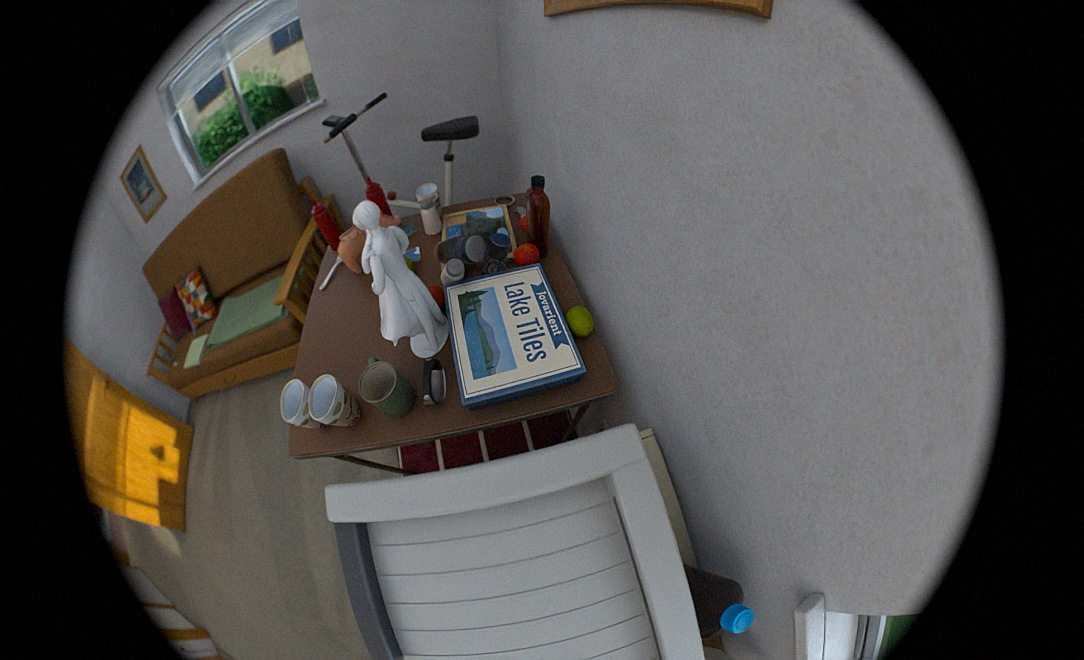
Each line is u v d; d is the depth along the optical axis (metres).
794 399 0.187
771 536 0.201
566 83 0.440
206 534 0.640
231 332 0.922
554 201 0.776
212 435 1.012
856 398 0.117
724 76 0.141
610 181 0.437
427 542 0.237
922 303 0.050
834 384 0.140
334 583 0.751
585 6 0.224
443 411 0.504
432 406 0.508
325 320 0.614
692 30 0.131
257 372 1.122
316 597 0.685
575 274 0.766
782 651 0.101
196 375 0.885
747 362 0.248
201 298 0.881
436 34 0.709
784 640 0.111
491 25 0.733
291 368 1.306
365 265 0.328
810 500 0.156
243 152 0.728
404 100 0.975
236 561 0.636
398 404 0.453
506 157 1.361
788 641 0.103
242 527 0.770
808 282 0.154
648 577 0.191
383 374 0.485
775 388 0.211
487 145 1.356
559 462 0.252
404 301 0.436
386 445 0.469
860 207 0.084
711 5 0.084
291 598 0.638
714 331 0.294
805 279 0.157
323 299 0.652
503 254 0.583
